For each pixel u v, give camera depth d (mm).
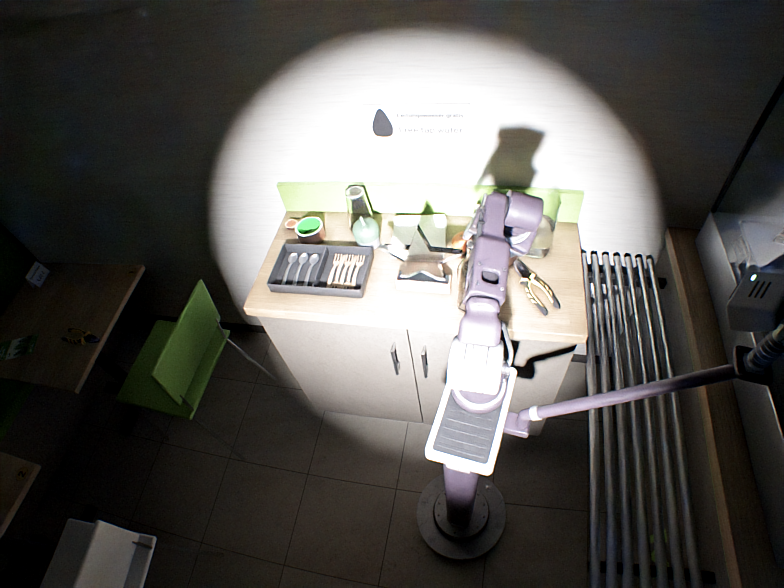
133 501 1964
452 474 1066
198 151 1472
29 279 1804
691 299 1176
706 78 956
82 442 2182
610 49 961
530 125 1180
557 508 1729
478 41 1020
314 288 1332
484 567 1640
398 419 1935
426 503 1776
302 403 2170
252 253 1891
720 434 951
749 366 638
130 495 1984
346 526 1806
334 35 1072
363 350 1488
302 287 1340
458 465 955
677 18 870
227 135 1398
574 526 1676
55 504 1992
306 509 1867
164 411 1717
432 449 972
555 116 1141
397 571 1675
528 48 1008
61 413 2126
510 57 1036
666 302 1370
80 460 2121
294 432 2086
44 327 1692
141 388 1794
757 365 622
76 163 1611
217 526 1860
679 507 1110
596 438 1103
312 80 1191
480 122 1207
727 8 834
